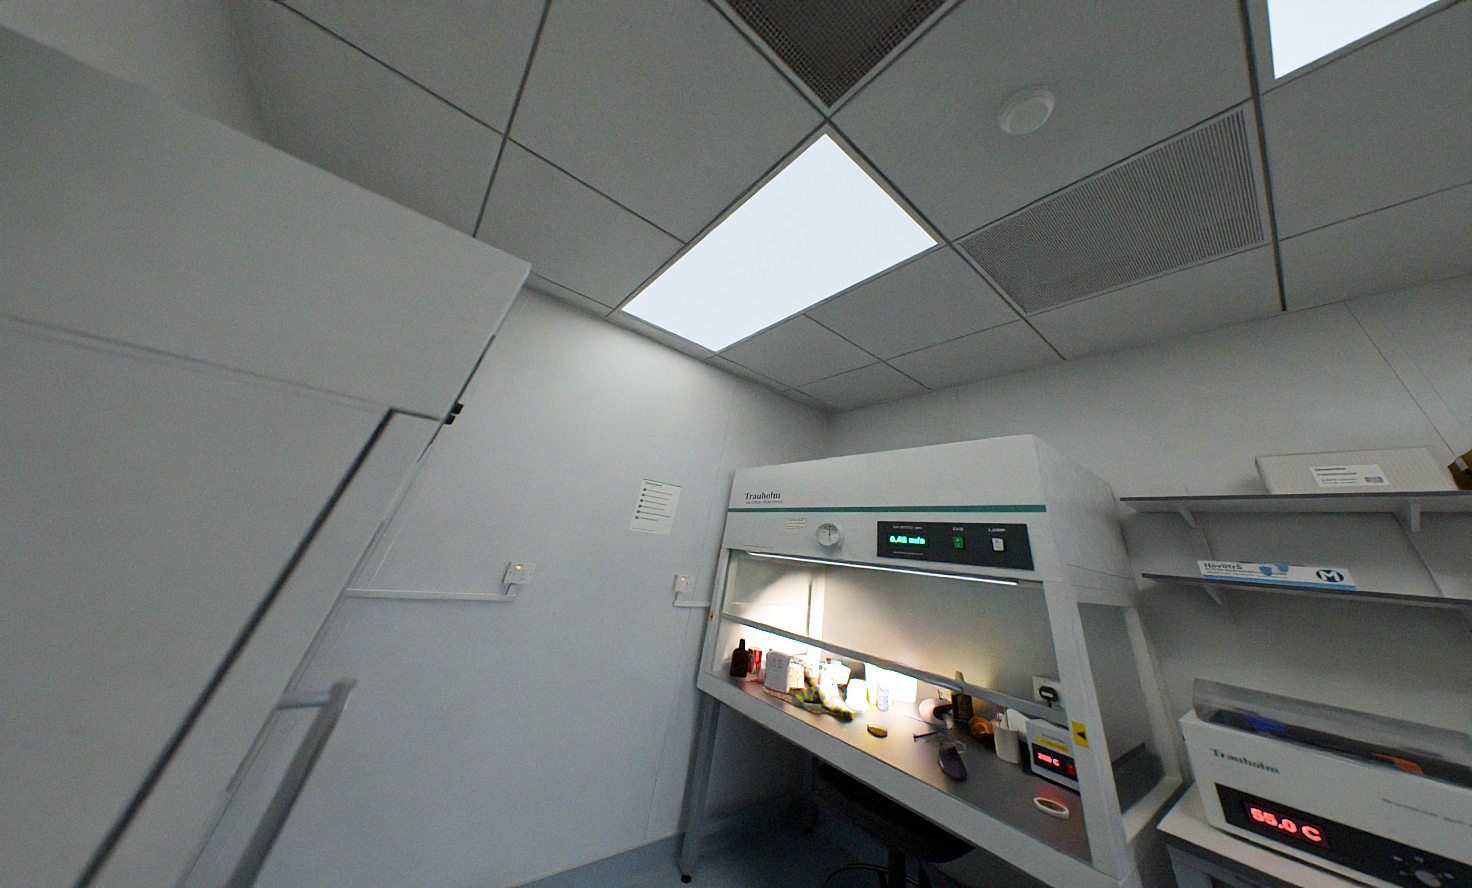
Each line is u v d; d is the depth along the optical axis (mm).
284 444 448
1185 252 1228
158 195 443
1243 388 1417
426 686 1243
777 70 899
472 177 1263
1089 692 892
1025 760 1204
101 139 429
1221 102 855
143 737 347
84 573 352
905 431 2356
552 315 1830
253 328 459
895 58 854
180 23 823
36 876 305
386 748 1157
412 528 1327
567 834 1348
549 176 1226
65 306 385
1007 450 1195
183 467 401
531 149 1146
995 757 1200
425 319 565
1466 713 930
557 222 1404
